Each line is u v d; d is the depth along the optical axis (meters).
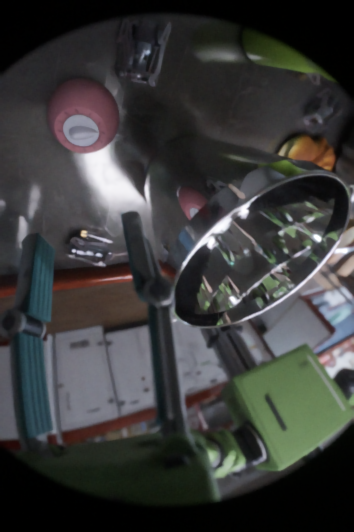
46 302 0.136
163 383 0.095
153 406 1.763
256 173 0.149
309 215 0.255
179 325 2.412
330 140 0.391
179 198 0.197
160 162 0.277
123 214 0.146
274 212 0.304
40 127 0.237
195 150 0.234
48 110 0.212
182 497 0.060
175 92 0.259
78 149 0.246
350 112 0.353
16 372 0.101
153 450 0.083
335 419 0.492
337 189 0.189
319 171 0.143
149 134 0.287
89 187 0.310
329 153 0.365
